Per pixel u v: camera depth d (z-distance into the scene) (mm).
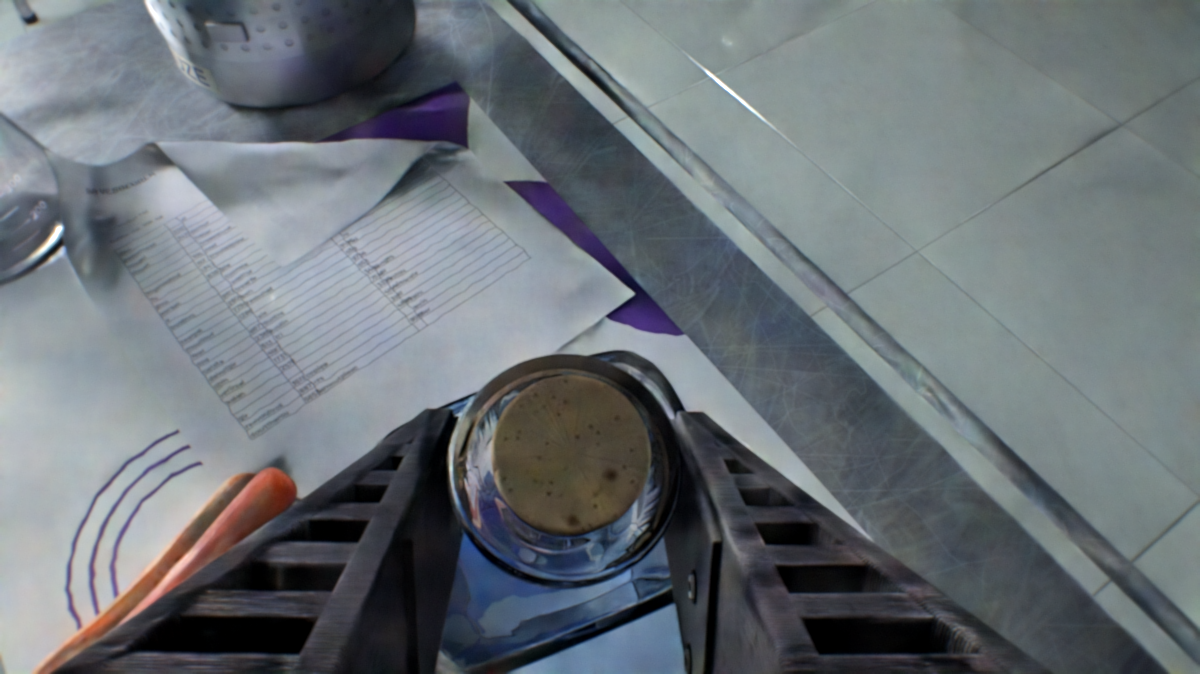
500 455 91
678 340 442
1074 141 1757
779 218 1649
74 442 414
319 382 431
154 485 401
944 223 1635
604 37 1974
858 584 77
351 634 63
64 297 465
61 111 555
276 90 536
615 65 1916
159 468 406
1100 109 1812
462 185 506
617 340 443
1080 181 1692
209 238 487
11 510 394
